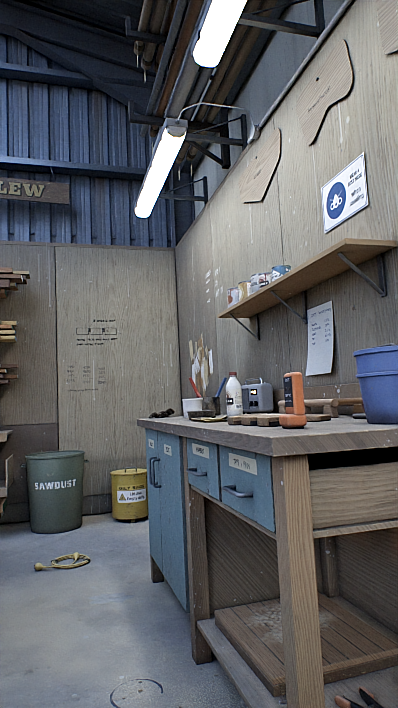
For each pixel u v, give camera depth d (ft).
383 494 3.763
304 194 7.190
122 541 10.909
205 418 5.951
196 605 5.701
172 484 6.485
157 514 7.555
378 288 5.400
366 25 5.690
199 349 12.741
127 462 14.101
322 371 6.669
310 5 8.430
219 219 10.988
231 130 12.276
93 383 14.090
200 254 12.514
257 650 4.651
